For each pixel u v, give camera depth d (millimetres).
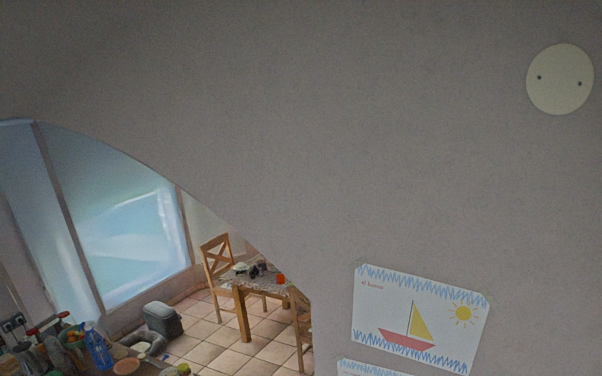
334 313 912
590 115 486
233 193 820
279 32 577
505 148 564
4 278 2245
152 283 4096
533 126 528
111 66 731
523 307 713
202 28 615
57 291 2811
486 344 795
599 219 567
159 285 4231
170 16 620
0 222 2187
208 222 4398
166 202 3913
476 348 810
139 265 3857
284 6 547
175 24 627
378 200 704
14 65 834
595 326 673
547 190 576
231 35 606
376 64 559
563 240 611
